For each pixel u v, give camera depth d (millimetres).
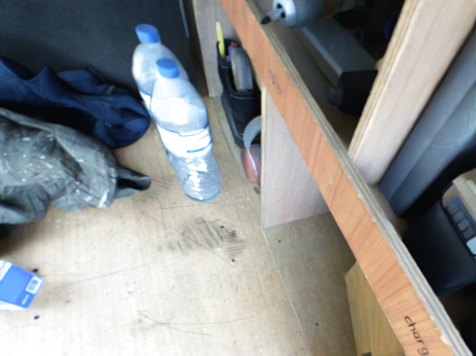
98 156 506
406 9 124
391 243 172
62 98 529
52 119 543
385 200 245
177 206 627
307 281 607
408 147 198
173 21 638
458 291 216
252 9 277
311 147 234
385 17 367
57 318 459
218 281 567
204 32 675
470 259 157
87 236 538
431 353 163
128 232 565
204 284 556
